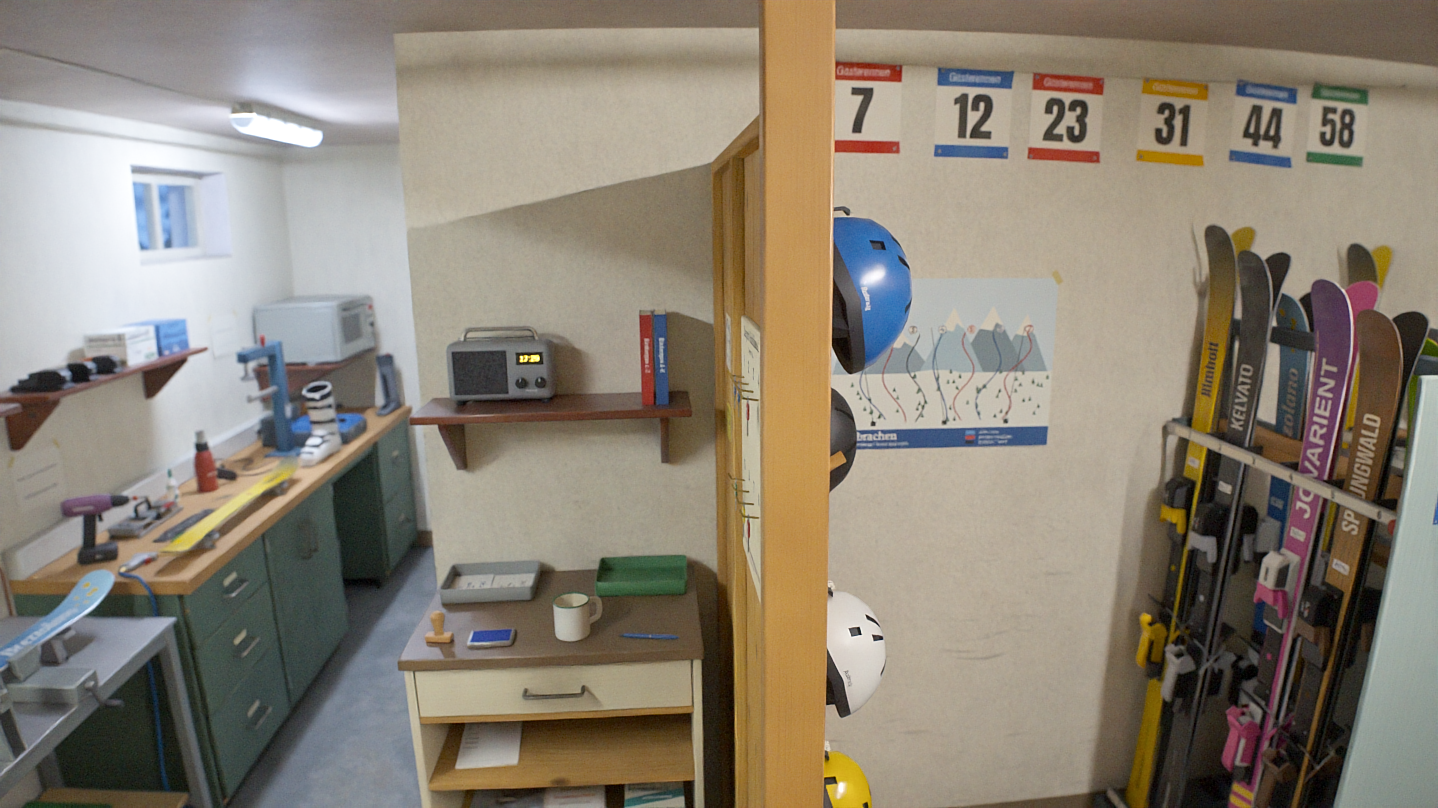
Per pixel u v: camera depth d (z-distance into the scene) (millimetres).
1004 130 2136
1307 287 2289
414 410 4881
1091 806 2600
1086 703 2514
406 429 4835
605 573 2255
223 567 2686
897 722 2477
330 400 3741
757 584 1444
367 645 3848
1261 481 2404
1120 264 2235
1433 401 1377
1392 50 2022
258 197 4245
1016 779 2553
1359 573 1692
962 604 2411
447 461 2214
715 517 2301
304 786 2826
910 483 2322
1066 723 2524
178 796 2426
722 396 2180
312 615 3399
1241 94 2160
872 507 2328
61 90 2341
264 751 3004
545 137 2063
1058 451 2334
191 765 2423
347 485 4325
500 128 2051
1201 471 2232
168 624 2328
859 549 2352
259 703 2879
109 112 2844
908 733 2487
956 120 2122
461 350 2032
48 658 2075
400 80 2009
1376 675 1489
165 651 2341
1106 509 2382
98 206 2898
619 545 2298
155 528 2846
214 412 3763
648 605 2073
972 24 2000
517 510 2256
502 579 2222
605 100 2055
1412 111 2204
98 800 2375
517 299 2140
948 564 2381
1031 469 2339
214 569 2579
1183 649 2215
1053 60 2111
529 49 2017
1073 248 2217
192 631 2475
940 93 2108
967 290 2219
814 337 1201
